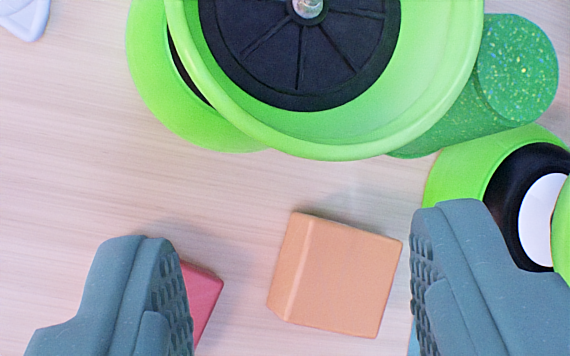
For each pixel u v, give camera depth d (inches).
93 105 13.06
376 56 10.43
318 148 8.73
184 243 13.75
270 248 14.33
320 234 13.23
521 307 2.90
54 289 12.95
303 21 9.98
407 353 15.44
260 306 14.32
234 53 9.72
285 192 14.39
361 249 13.52
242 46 9.81
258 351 14.35
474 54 9.43
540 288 3.01
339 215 14.79
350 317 13.52
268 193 14.27
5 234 12.60
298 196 14.48
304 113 10.15
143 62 12.48
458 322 2.95
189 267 12.97
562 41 16.59
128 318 3.23
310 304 13.23
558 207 11.39
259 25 9.88
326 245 13.28
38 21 12.29
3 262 12.61
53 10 12.71
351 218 14.89
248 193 14.13
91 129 13.07
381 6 10.48
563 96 16.65
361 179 14.92
